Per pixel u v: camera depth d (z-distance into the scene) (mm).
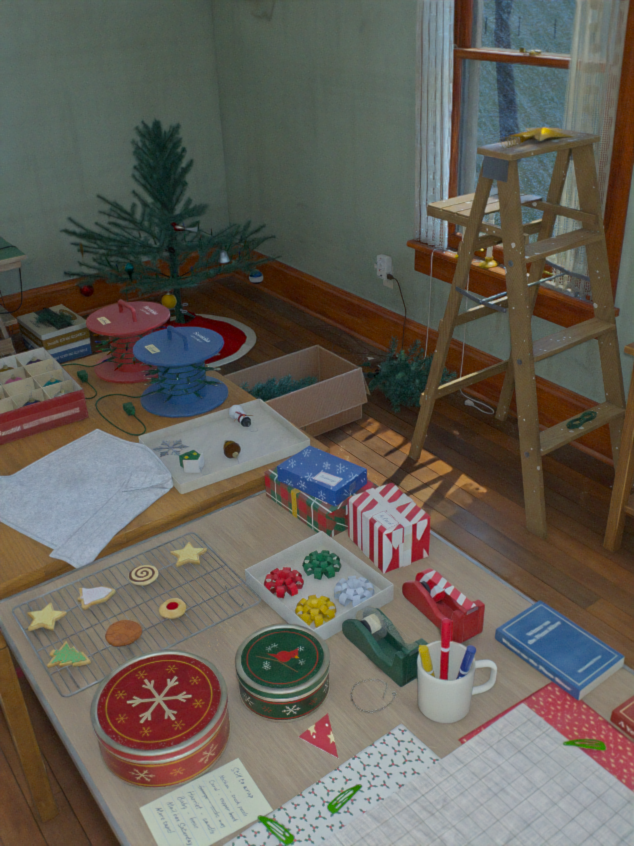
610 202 2789
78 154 4332
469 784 1117
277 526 1647
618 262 2846
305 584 1488
